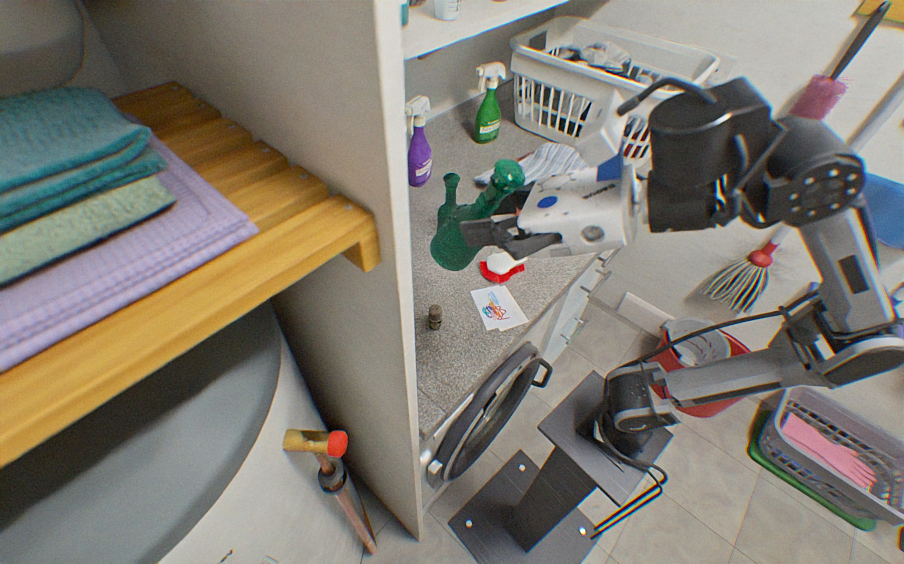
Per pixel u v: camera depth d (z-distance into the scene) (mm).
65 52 419
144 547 386
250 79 353
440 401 698
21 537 358
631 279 1846
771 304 1490
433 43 740
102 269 265
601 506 1417
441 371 736
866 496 1277
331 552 919
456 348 769
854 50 985
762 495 1463
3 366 219
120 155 274
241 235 292
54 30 400
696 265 1601
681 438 1589
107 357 237
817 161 299
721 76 1214
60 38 407
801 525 1404
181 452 422
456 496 1419
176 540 414
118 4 471
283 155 382
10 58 379
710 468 1518
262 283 280
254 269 286
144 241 284
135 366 240
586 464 698
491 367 758
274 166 379
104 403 439
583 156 333
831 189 309
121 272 262
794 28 1065
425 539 1331
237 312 277
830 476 1346
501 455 1518
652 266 1736
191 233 289
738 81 307
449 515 1380
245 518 520
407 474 843
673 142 306
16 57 382
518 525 1231
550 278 898
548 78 1152
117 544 377
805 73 1097
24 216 245
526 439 1561
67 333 234
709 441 1586
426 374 730
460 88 1268
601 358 1815
